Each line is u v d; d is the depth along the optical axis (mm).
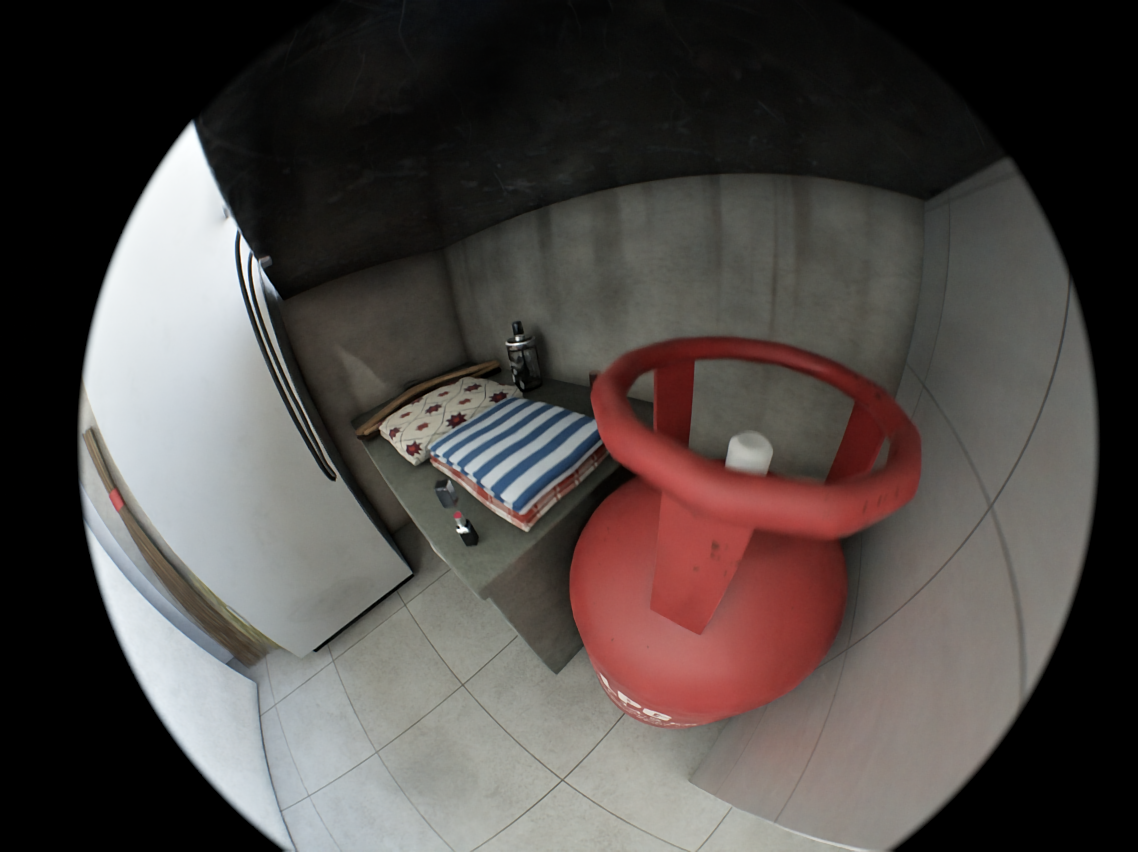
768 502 94
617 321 518
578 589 256
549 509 360
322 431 509
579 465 372
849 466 190
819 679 187
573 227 461
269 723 234
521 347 604
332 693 394
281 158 56
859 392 166
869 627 155
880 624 141
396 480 436
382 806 190
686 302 418
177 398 165
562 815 248
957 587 70
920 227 140
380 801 199
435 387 756
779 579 176
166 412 147
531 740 387
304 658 451
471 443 404
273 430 344
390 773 269
